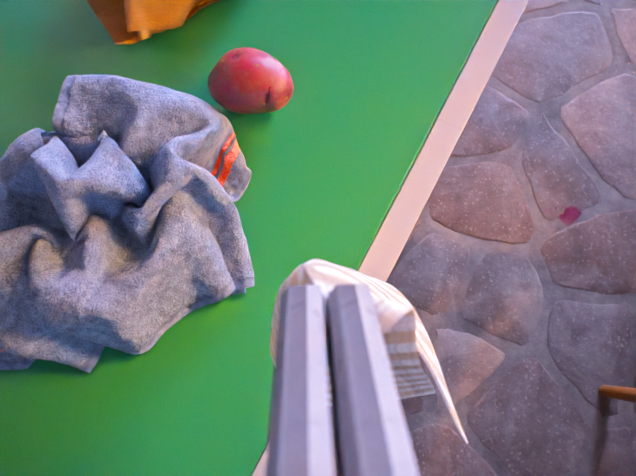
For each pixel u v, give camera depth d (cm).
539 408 114.4
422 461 113.6
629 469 110.1
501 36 54.9
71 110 46.9
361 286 10.7
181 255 45.6
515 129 130.4
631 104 129.7
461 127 52.7
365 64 55.0
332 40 56.0
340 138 53.2
